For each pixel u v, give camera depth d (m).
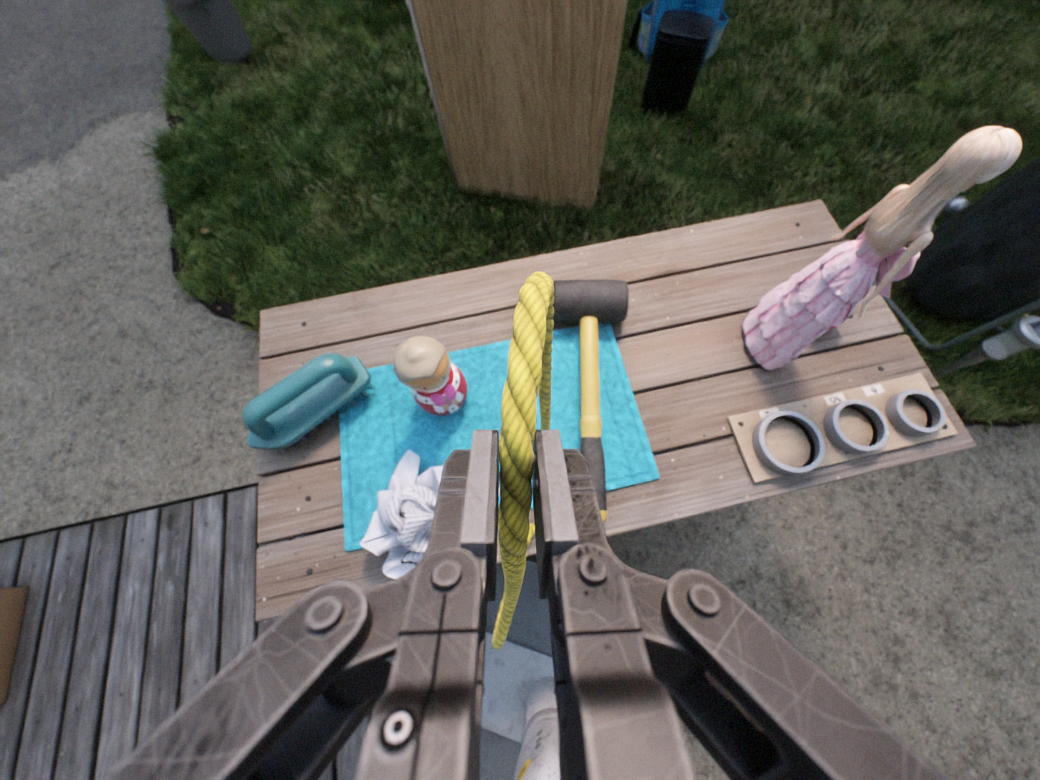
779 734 0.052
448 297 0.563
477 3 0.996
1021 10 1.930
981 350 1.027
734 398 0.502
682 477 0.470
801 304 0.418
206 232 1.506
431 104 1.776
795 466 0.465
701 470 0.473
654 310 0.549
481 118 1.281
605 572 0.067
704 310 0.547
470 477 0.087
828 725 0.052
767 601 1.066
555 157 1.358
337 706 0.066
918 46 1.777
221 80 1.799
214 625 1.064
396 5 2.001
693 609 0.064
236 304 1.409
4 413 1.294
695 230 0.596
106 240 1.534
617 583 0.067
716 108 1.733
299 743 0.062
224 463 1.223
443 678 0.054
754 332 0.503
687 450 0.481
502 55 1.095
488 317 0.550
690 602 0.064
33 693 1.018
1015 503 1.140
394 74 1.776
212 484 1.202
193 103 1.773
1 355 1.368
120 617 1.074
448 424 0.493
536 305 0.105
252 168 1.630
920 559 1.094
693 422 0.493
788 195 1.536
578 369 0.515
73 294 1.450
